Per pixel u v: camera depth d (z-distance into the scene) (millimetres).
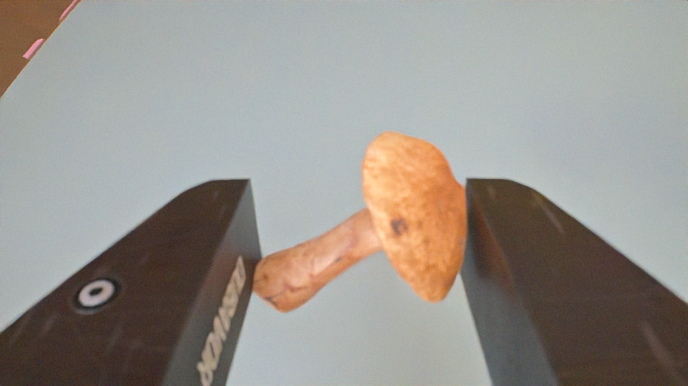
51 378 55
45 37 419
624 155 266
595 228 255
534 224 85
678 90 272
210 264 76
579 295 67
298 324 273
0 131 391
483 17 321
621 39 292
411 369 251
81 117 371
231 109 339
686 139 260
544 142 280
